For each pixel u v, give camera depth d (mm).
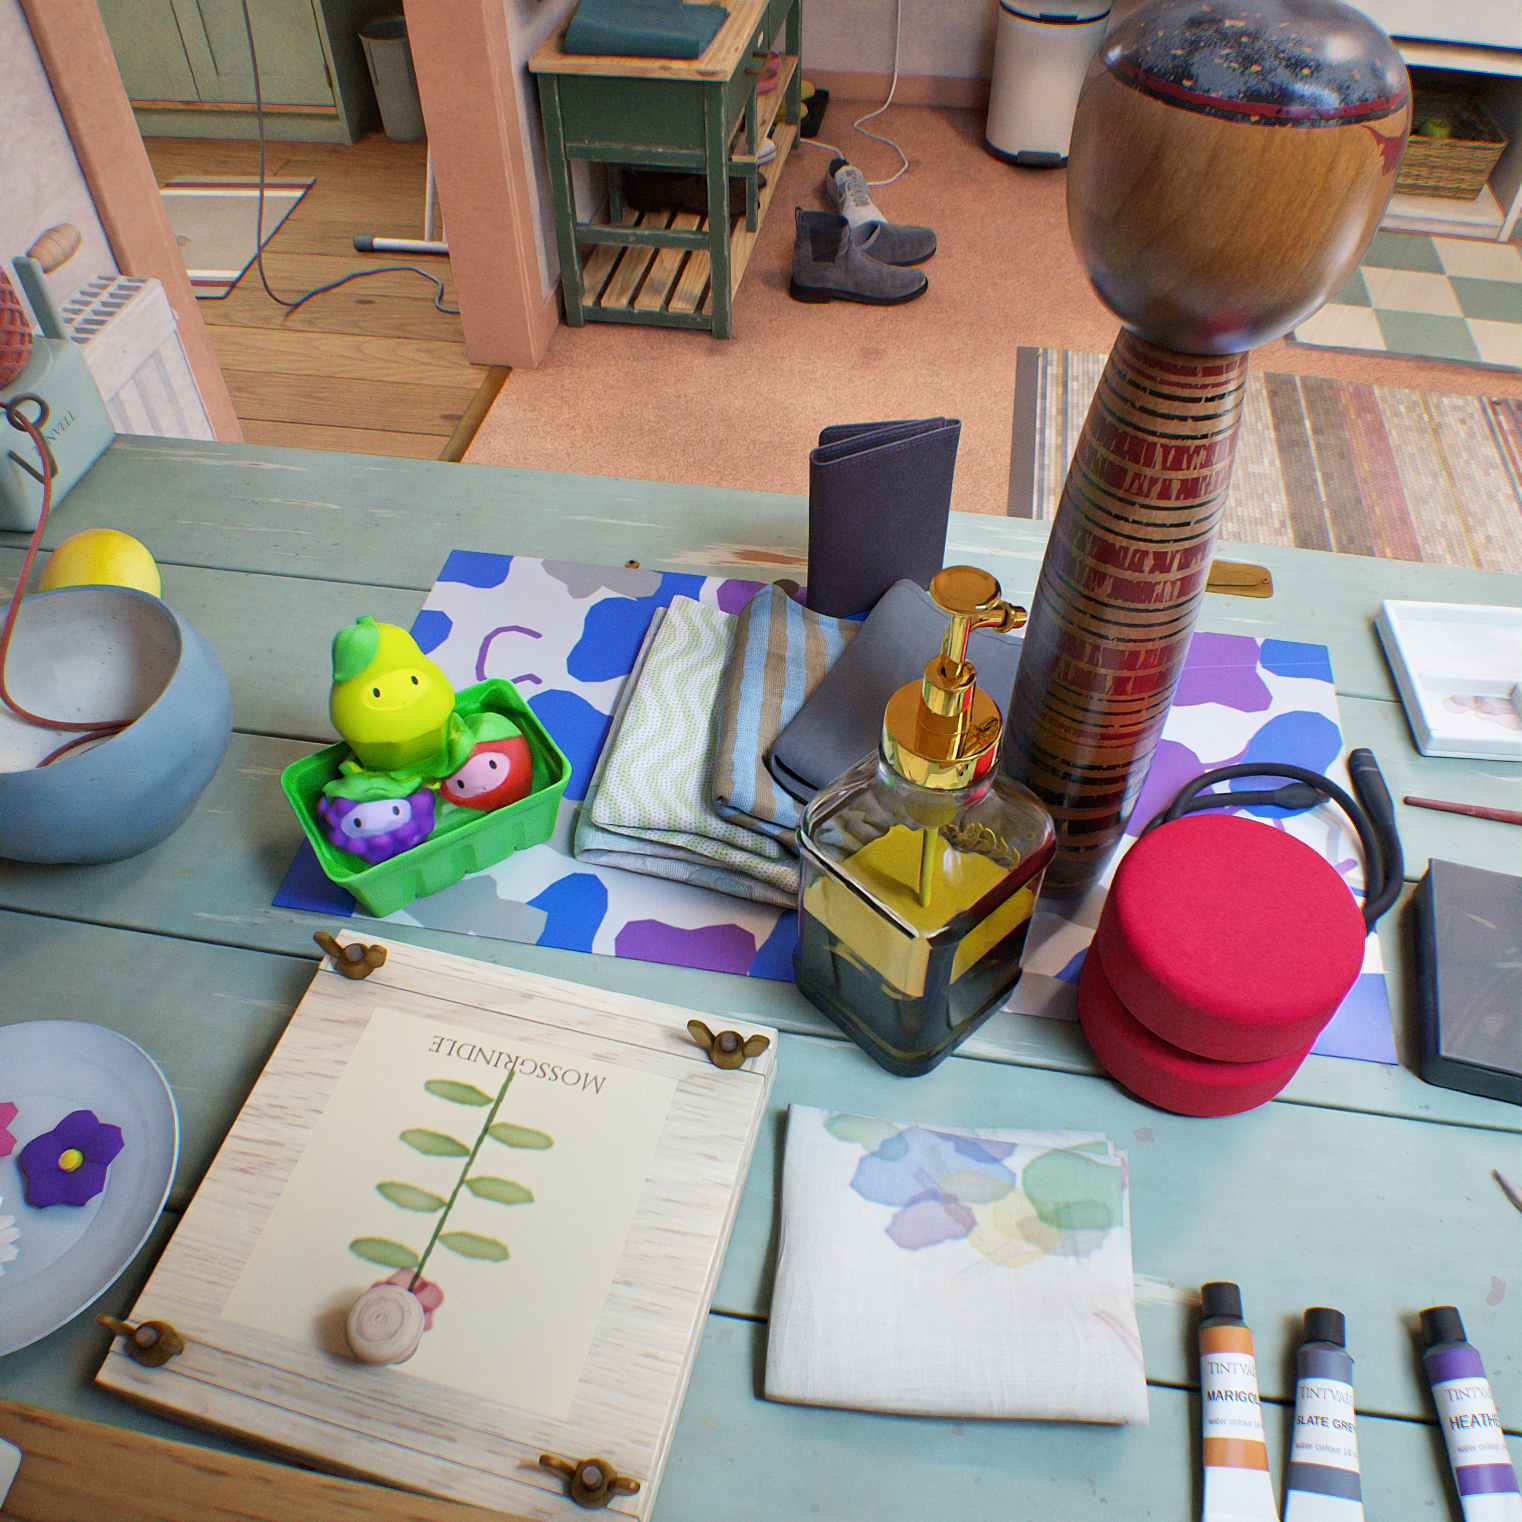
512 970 510
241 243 2662
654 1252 434
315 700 662
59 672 625
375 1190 448
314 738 645
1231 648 684
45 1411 290
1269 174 311
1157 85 314
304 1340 414
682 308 2357
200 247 2654
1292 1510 407
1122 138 325
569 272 2332
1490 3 2340
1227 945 457
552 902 576
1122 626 446
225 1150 458
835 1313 437
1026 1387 417
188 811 594
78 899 578
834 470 621
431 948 561
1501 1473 405
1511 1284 459
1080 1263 458
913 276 2458
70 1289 449
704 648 657
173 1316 419
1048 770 510
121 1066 509
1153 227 331
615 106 2096
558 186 2210
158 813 555
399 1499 279
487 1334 416
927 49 3042
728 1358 446
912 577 701
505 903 575
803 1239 461
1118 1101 511
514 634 693
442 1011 497
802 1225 467
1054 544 452
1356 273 2565
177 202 2803
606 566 731
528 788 574
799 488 2078
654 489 781
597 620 700
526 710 584
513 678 671
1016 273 2557
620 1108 470
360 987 504
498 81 1954
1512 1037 500
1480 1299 455
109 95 1076
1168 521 415
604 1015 496
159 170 2936
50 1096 507
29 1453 284
